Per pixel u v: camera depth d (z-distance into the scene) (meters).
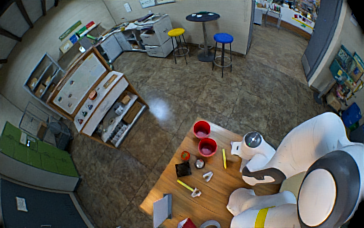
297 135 0.146
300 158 0.125
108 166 1.729
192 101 1.944
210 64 2.279
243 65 2.071
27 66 1.274
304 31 1.831
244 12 1.322
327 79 0.862
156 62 2.756
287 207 0.121
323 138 0.075
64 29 1.853
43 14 0.909
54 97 0.931
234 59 2.208
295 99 1.421
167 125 1.844
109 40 2.972
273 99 1.567
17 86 1.124
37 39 1.219
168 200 0.587
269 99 1.590
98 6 2.305
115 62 3.465
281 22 2.397
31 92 1.504
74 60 2.686
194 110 1.854
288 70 1.730
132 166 1.645
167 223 0.517
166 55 2.721
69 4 1.459
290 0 1.711
